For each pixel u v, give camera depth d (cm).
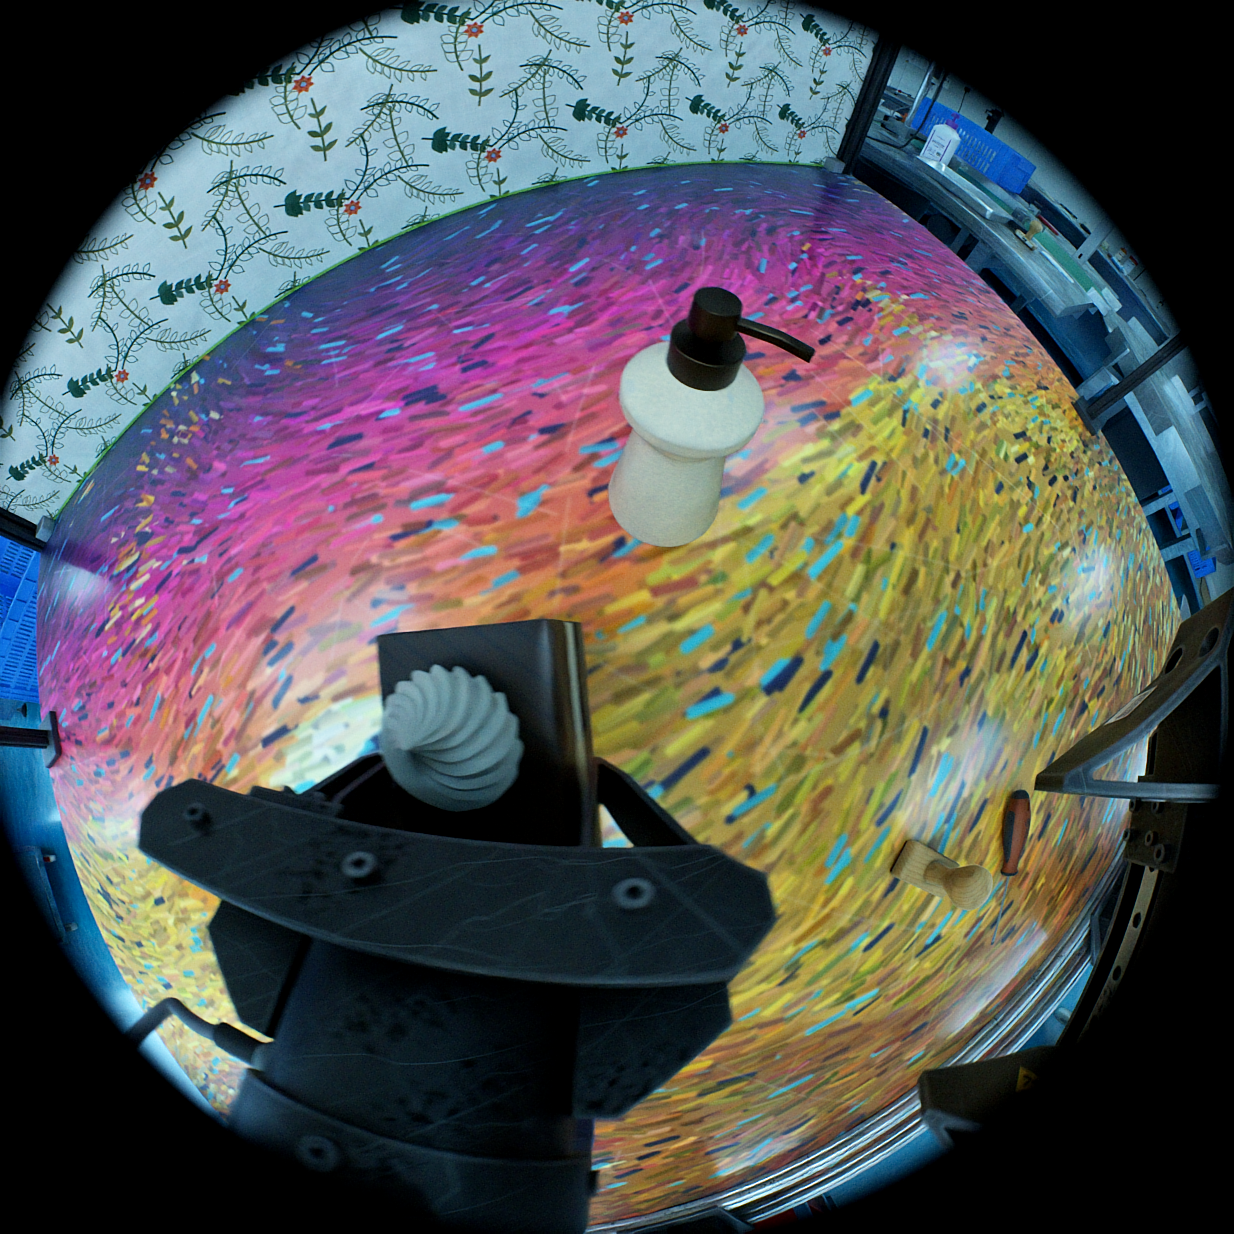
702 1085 20.3
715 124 37.3
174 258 21.6
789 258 38.1
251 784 25.2
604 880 5.2
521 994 5.3
